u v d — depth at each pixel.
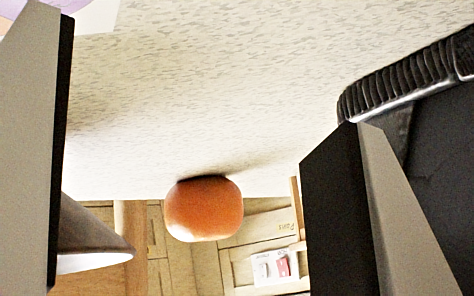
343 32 0.381
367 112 0.467
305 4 0.336
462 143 0.409
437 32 0.402
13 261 0.078
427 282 0.106
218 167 0.706
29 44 0.095
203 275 2.609
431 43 0.421
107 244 0.481
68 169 0.614
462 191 0.412
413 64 0.433
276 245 2.450
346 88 0.492
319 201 0.117
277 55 0.403
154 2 0.310
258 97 0.482
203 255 2.611
